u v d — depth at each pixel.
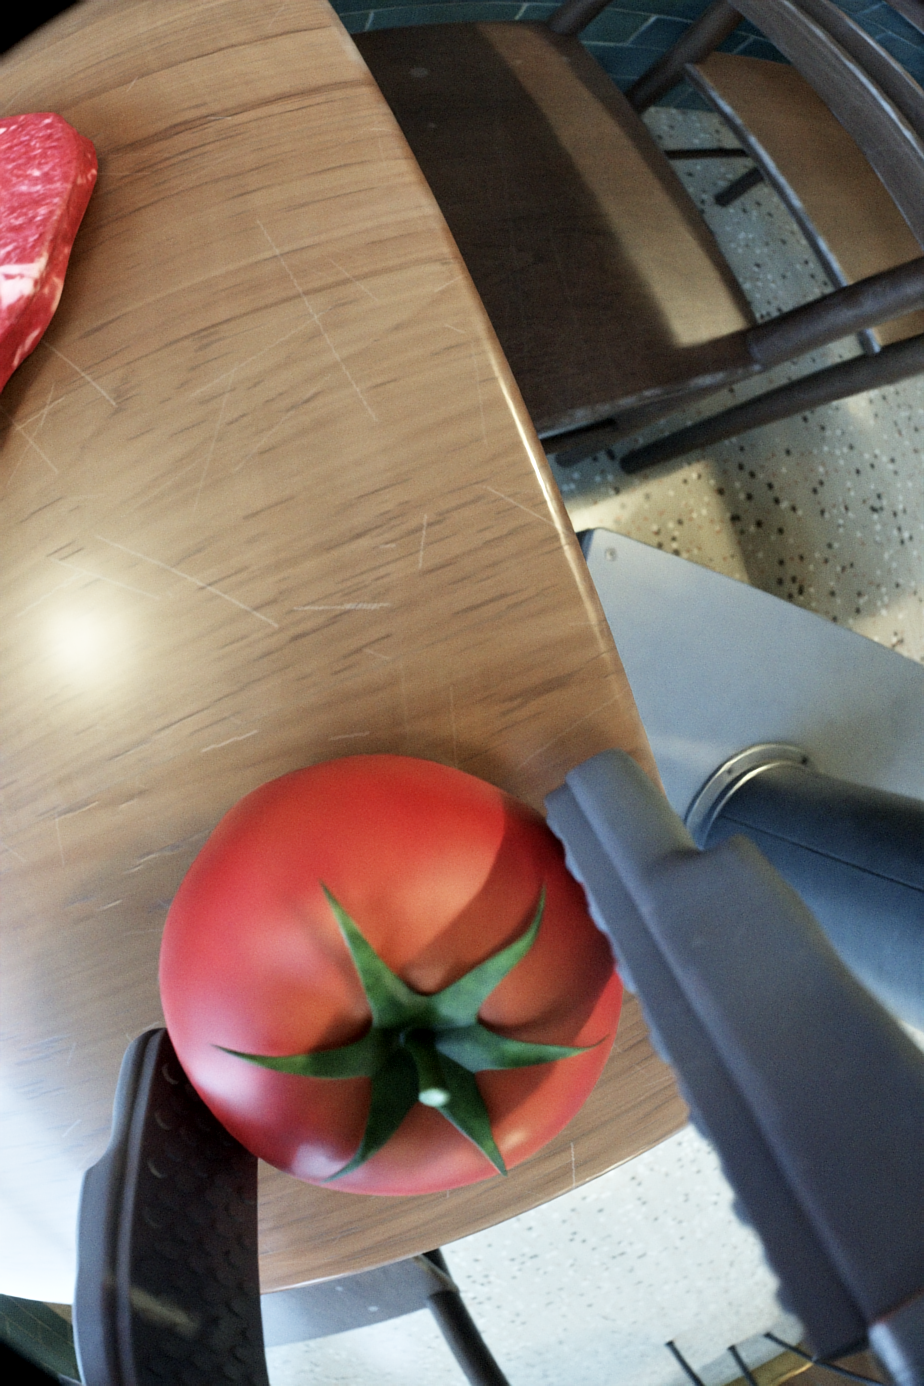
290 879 0.069
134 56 0.079
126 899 0.101
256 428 0.102
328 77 0.096
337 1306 0.419
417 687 0.112
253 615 0.104
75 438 0.093
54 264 0.078
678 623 0.631
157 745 0.101
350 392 0.105
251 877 0.070
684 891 0.056
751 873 0.054
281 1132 0.065
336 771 0.081
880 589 1.084
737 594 0.648
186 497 0.100
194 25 0.082
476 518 0.113
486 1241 0.970
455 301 0.109
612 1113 0.130
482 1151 0.071
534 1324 1.029
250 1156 0.080
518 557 0.116
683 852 0.062
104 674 0.098
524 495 0.115
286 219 0.099
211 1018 0.066
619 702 0.123
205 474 0.100
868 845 0.464
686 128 0.927
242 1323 0.051
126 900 0.101
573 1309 1.051
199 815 0.104
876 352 0.503
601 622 0.121
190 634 0.102
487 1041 0.073
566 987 0.076
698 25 0.364
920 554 1.114
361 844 0.072
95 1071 0.099
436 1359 0.973
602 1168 0.131
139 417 0.096
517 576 0.116
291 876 0.069
